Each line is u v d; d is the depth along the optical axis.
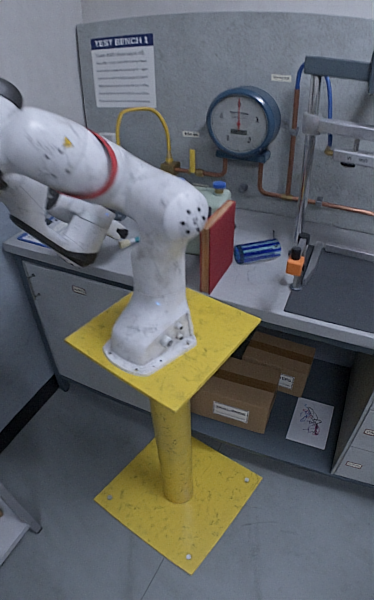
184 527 1.299
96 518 1.332
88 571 1.150
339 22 0.993
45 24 1.224
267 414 1.413
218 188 1.136
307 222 1.423
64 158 0.511
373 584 1.056
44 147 0.489
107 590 1.095
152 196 0.620
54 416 1.745
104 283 1.267
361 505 1.334
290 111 1.230
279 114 1.236
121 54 1.351
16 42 1.139
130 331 0.783
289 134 1.277
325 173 1.300
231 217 1.070
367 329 0.913
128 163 0.642
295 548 1.216
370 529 1.242
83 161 0.531
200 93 1.325
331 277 1.107
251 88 1.182
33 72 1.261
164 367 0.799
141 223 0.659
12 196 0.661
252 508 1.367
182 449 1.134
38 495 1.399
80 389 1.890
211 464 1.529
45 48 1.270
